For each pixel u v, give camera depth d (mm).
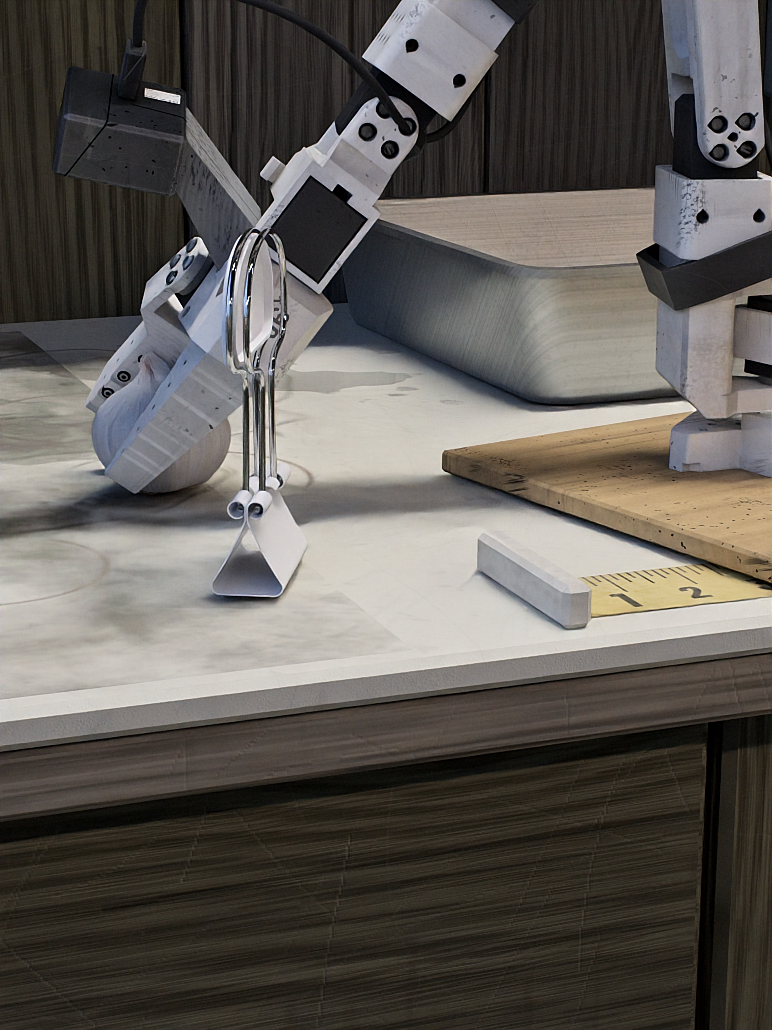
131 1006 672
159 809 659
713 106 762
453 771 693
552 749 704
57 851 651
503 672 649
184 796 661
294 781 673
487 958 715
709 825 770
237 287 662
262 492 694
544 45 1279
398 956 703
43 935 656
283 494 825
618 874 726
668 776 723
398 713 644
